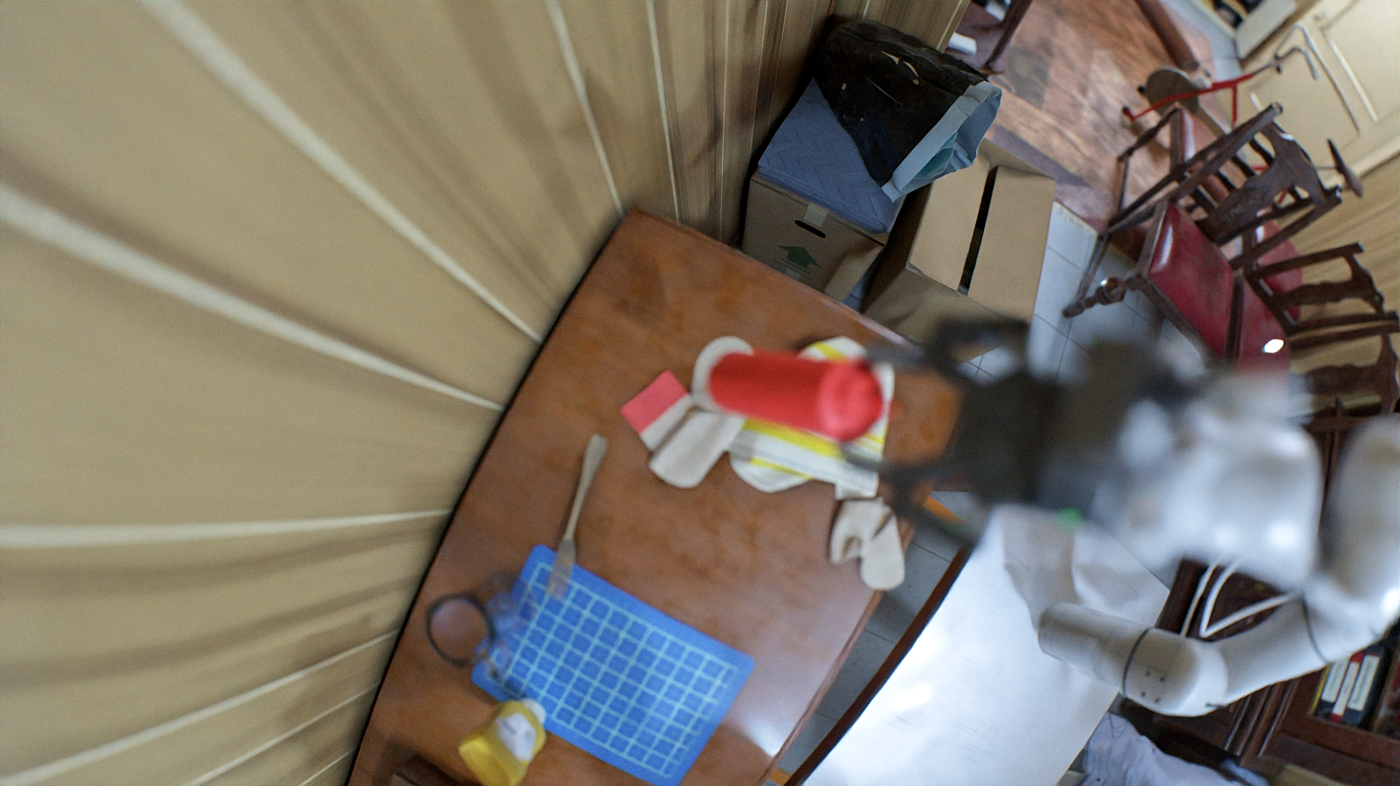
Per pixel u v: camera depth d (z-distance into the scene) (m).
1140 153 1.673
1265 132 0.721
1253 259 1.012
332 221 0.246
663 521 0.586
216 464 0.223
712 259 0.633
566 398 0.608
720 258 0.633
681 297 0.626
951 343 0.281
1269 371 1.029
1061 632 0.590
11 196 0.052
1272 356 1.040
